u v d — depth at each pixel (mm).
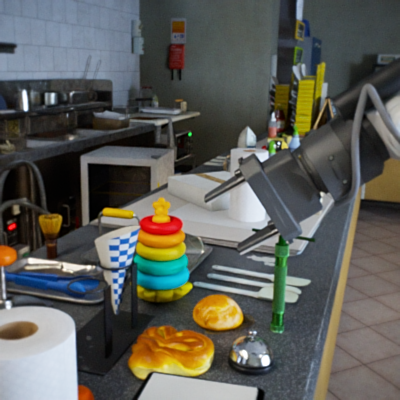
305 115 4245
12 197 3019
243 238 1642
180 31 6975
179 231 1207
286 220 677
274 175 662
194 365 930
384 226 5032
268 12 6589
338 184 645
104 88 4906
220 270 1427
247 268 1446
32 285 1266
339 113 652
